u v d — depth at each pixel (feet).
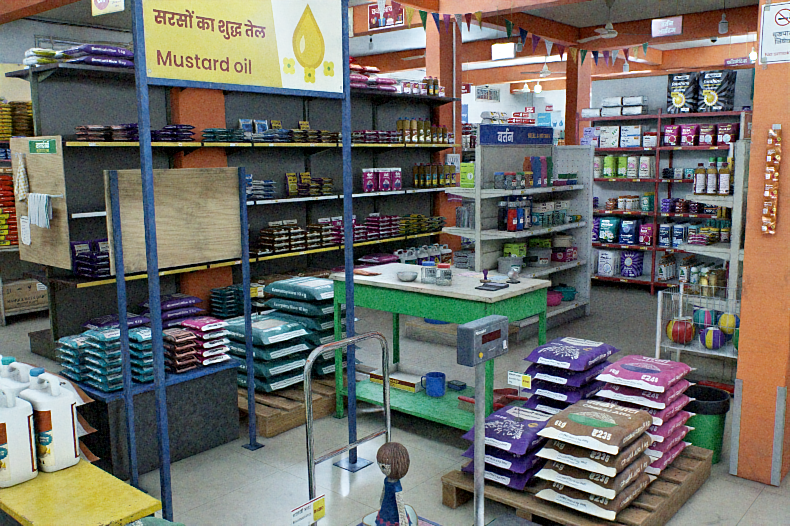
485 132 18.796
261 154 21.514
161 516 9.785
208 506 10.050
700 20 31.715
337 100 23.713
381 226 24.165
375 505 10.027
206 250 11.114
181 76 8.449
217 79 8.830
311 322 14.249
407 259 25.238
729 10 30.911
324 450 11.914
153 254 8.333
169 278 19.499
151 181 8.233
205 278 20.015
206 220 11.066
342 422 13.152
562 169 21.581
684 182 23.385
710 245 15.489
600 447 8.570
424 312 11.750
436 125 27.608
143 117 8.089
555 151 21.660
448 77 27.676
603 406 9.516
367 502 10.116
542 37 33.199
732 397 14.184
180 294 19.041
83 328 17.781
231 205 11.397
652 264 24.387
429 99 25.732
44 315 22.367
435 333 18.534
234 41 8.971
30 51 17.071
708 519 9.549
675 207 23.785
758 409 10.462
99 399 10.573
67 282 16.375
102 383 10.754
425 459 11.520
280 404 12.938
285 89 9.626
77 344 11.150
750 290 10.341
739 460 10.721
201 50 8.624
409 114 26.576
